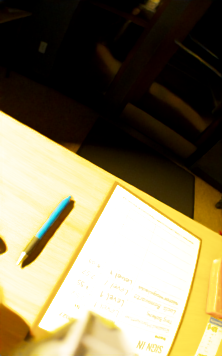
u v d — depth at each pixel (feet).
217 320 1.011
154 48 4.669
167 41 4.460
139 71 5.278
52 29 4.822
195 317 0.980
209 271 1.228
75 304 0.786
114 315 0.823
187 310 0.993
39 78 6.178
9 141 1.105
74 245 0.966
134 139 6.718
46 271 0.832
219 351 0.859
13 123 1.184
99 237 1.034
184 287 1.066
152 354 0.743
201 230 1.406
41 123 5.407
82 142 5.659
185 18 3.935
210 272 1.217
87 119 6.304
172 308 0.955
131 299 0.906
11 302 0.673
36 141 1.194
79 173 1.213
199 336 0.903
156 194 5.823
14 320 0.629
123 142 6.394
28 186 1.022
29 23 4.729
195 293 1.084
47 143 1.224
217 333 0.947
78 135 5.770
